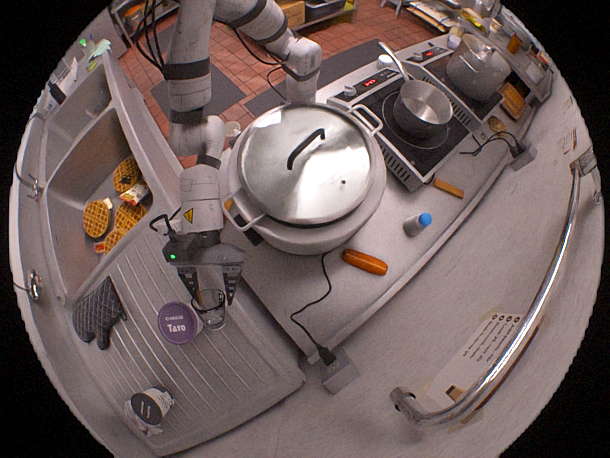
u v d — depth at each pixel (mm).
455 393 198
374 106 715
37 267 485
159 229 362
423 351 336
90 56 865
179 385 513
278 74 1797
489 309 282
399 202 760
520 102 884
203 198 373
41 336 330
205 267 576
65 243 674
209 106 1724
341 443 250
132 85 1554
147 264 582
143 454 382
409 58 830
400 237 736
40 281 417
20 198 440
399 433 203
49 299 489
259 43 411
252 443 383
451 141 692
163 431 470
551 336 133
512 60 822
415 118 616
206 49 272
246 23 326
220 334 548
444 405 194
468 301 352
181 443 459
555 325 138
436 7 1778
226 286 411
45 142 700
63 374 338
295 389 513
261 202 470
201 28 235
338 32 1948
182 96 299
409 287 664
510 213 462
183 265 409
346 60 1839
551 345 124
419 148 683
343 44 1899
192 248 318
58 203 720
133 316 550
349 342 631
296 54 499
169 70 264
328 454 239
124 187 909
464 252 541
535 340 155
